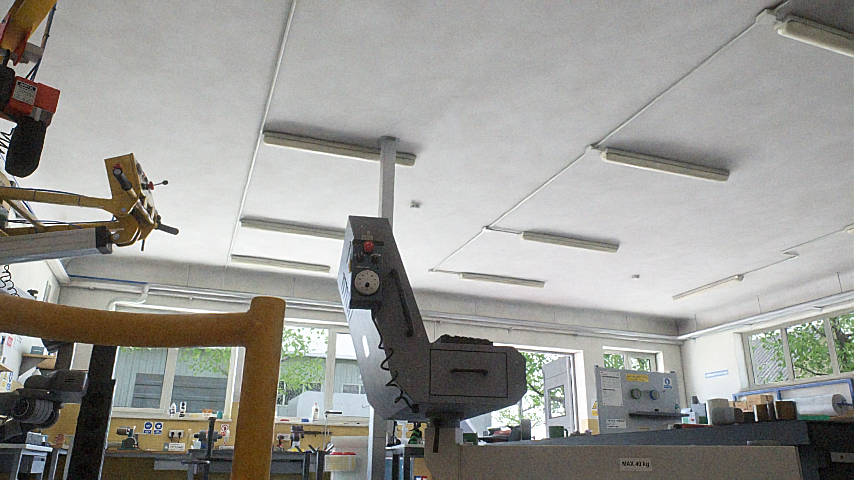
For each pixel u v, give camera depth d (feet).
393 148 16.949
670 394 19.257
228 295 28.256
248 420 4.393
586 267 27.393
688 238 23.847
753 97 14.892
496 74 14.179
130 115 16.067
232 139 17.165
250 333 4.604
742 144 17.015
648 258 26.128
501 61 13.727
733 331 33.214
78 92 15.110
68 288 26.678
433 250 25.574
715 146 17.140
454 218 22.301
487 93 14.897
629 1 11.926
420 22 12.571
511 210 21.360
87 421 8.200
